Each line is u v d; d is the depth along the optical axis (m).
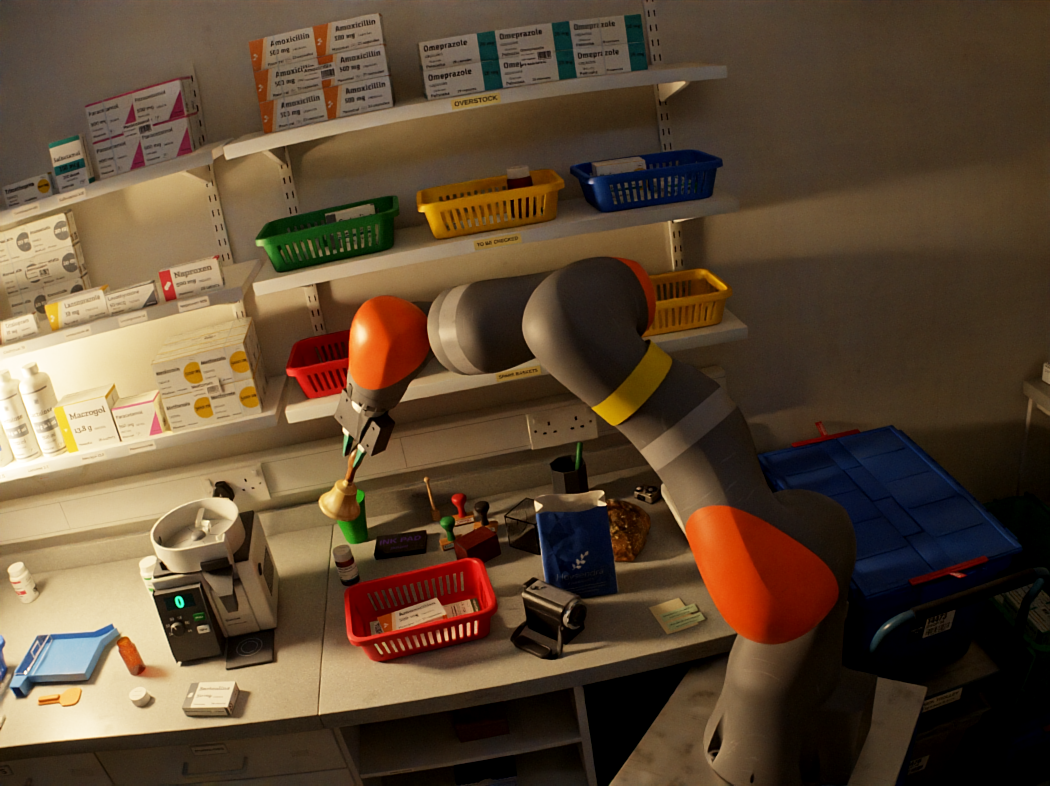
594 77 1.419
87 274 1.585
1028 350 2.058
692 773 1.217
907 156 1.785
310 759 1.465
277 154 1.502
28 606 1.747
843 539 1.037
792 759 1.130
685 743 1.277
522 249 1.760
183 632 1.491
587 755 1.580
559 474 1.821
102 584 1.807
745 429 1.069
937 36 1.669
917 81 1.710
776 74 1.670
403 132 1.622
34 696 1.451
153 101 1.363
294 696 1.420
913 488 1.754
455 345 1.205
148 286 1.466
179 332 1.717
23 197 1.355
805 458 1.940
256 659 1.511
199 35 1.468
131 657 1.551
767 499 1.025
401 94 1.589
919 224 1.860
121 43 1.442
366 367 1.345
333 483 1.869
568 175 1.708
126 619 1.673
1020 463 2.212
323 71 1.396
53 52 1.422
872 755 1.175
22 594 1.745
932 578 1.465
